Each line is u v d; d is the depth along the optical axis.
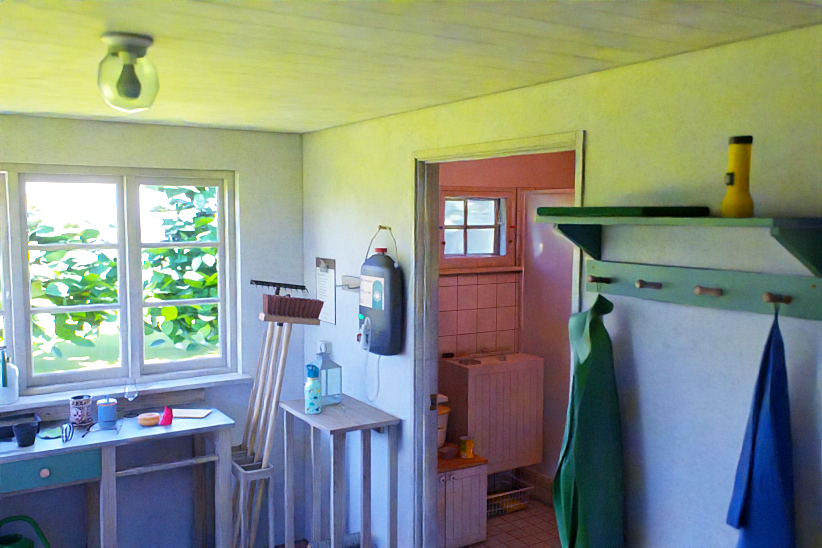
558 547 4.145
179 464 3.372
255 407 3.701
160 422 3.408
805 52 1.714
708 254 1.944
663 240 2.061
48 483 3.087
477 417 4.387
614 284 2.188
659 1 1.494
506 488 4.958
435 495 3.261
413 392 3.175
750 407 1.863
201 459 3.421
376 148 3.377
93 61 2.122
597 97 2.244
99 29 1.747
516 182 4.823
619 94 2.172
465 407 4.366
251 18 1.631
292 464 3.571
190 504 3.890
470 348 4.724
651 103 2.078
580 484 2.084
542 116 2.448
